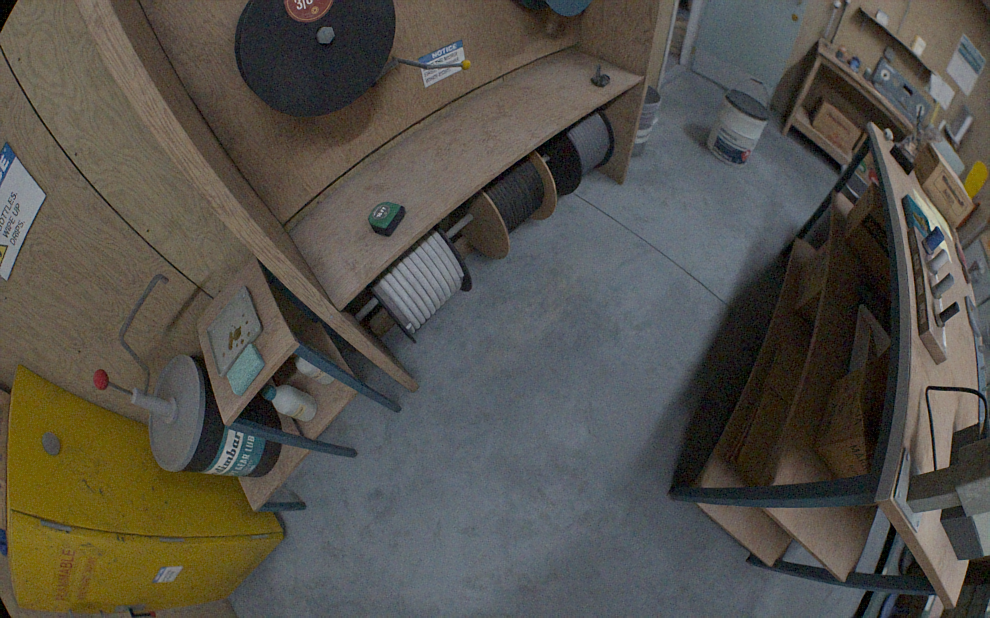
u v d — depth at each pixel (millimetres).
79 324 294
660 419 1090
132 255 400
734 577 780
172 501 504
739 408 923
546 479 1036
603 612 804
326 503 1013
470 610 839
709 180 1616
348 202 801
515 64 997
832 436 467
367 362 1262
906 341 253
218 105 414
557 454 1071
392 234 732
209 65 340
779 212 1502
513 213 1075
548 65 1098
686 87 2161
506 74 1028
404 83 758
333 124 683
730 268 1347
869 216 628
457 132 898
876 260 666
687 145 1766
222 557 607
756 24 1497
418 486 1045
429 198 775
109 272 351
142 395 410
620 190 1587
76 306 277
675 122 1888
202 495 648
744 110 1344
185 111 264
